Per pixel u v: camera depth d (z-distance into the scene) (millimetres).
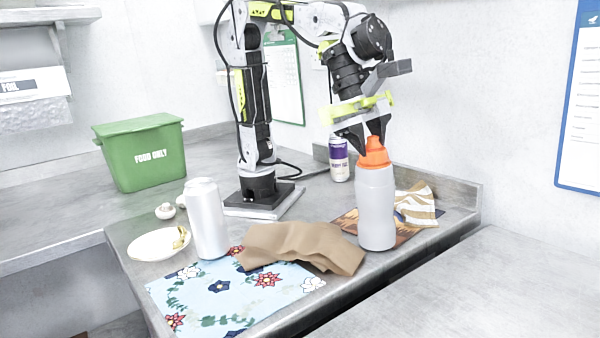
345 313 624
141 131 1177
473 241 785
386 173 683
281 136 1557
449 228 794
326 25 650
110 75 1540
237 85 875
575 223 738
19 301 1537
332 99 1227
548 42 691
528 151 772
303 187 1046
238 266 734
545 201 772
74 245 961
